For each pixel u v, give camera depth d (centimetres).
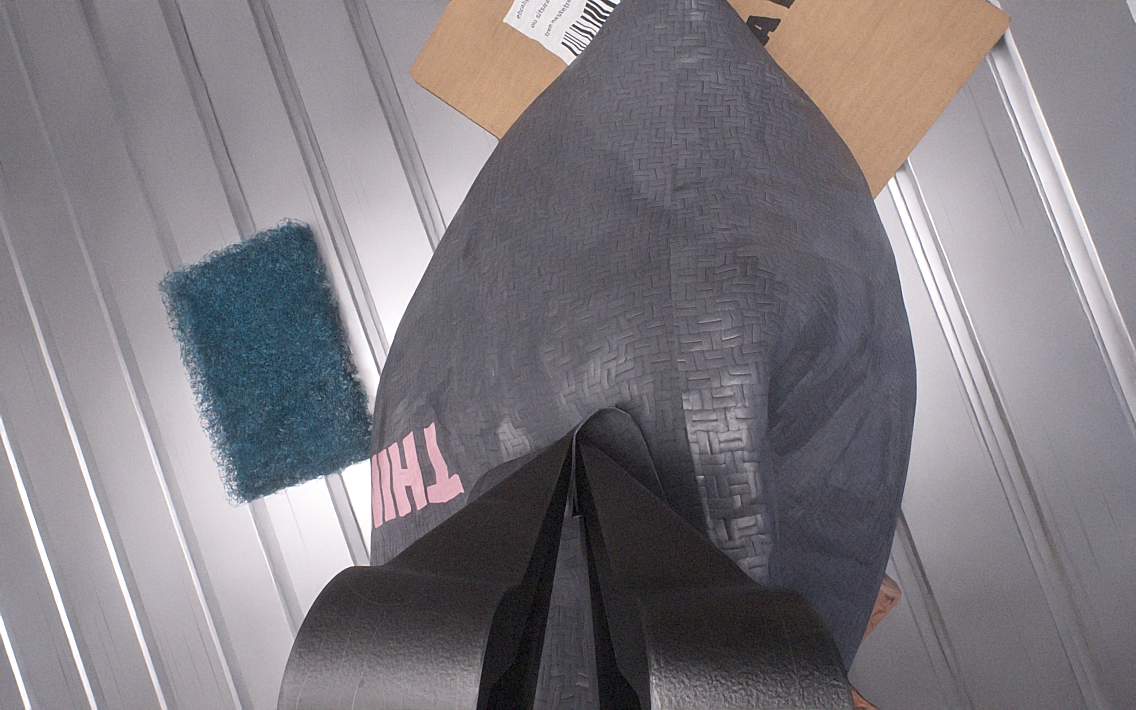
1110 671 20.9
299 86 26.6
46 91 29.6
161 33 28.0
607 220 16.5
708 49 18.5
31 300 30.7
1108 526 20.7
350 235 26.4
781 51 21.9
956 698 23.1
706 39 18.5
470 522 8.2
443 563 7.2
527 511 8.7
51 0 29.3
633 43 18.9
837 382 16.4
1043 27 20.4
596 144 18.2
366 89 25.9
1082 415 20.7
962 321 21.6
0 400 31.8
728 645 5.2
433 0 25.1
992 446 22.4
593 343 14.5
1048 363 20.9
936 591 22.0
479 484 15.9
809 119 18.7
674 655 5.1
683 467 12.2
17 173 30.3
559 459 10.8
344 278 26.6
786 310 13.4
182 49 28.3
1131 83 20.0
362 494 26.9
